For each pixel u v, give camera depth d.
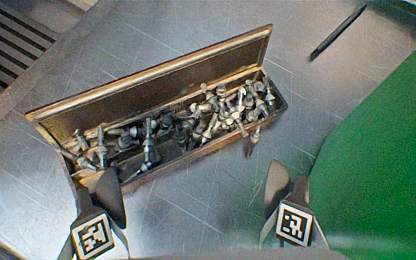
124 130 0.287
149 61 0.350
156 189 0.295
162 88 0.281
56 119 0.243
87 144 0.269
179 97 0.305
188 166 0.308
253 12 0.400
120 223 0.180
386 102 0.209
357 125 0.245
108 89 0.242
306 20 0.407
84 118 0.259
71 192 0.284
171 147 0.311
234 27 0.386
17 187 0.280
